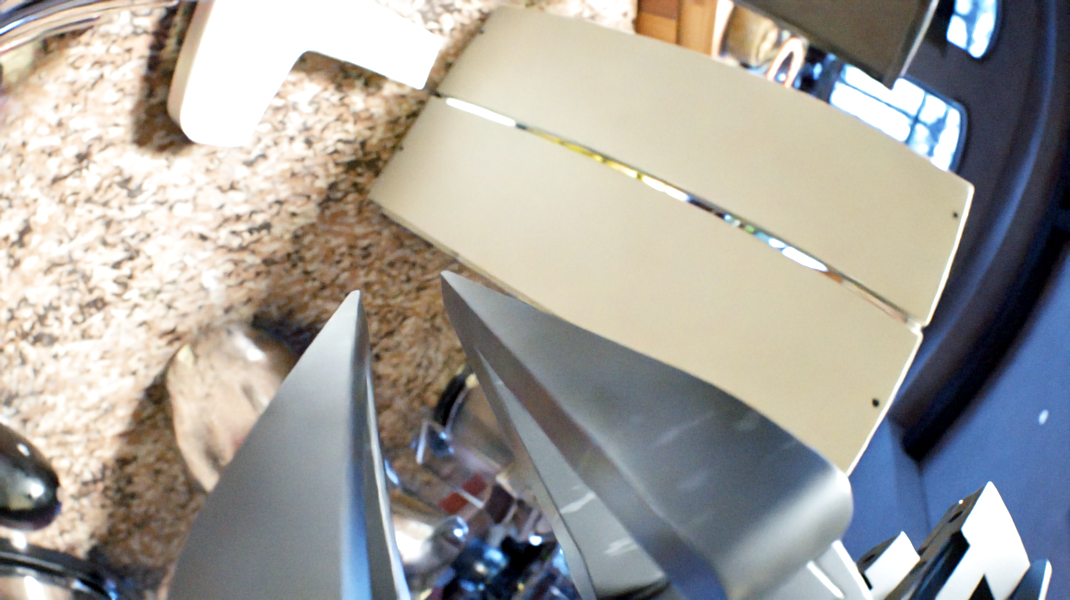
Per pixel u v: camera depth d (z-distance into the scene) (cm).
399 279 40.1
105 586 21.4
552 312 25.2
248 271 26.2
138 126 15.6
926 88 369.1
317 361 6.1
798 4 27.3
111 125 14.3
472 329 7.9
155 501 25.9
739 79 23.3
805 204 21.1
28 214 11.6
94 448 19.6
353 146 28.3
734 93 23.3
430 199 29.6
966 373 320.0
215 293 24.7
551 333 6.6
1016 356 263.6
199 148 19.3
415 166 30.6
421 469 66.7
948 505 269.2
